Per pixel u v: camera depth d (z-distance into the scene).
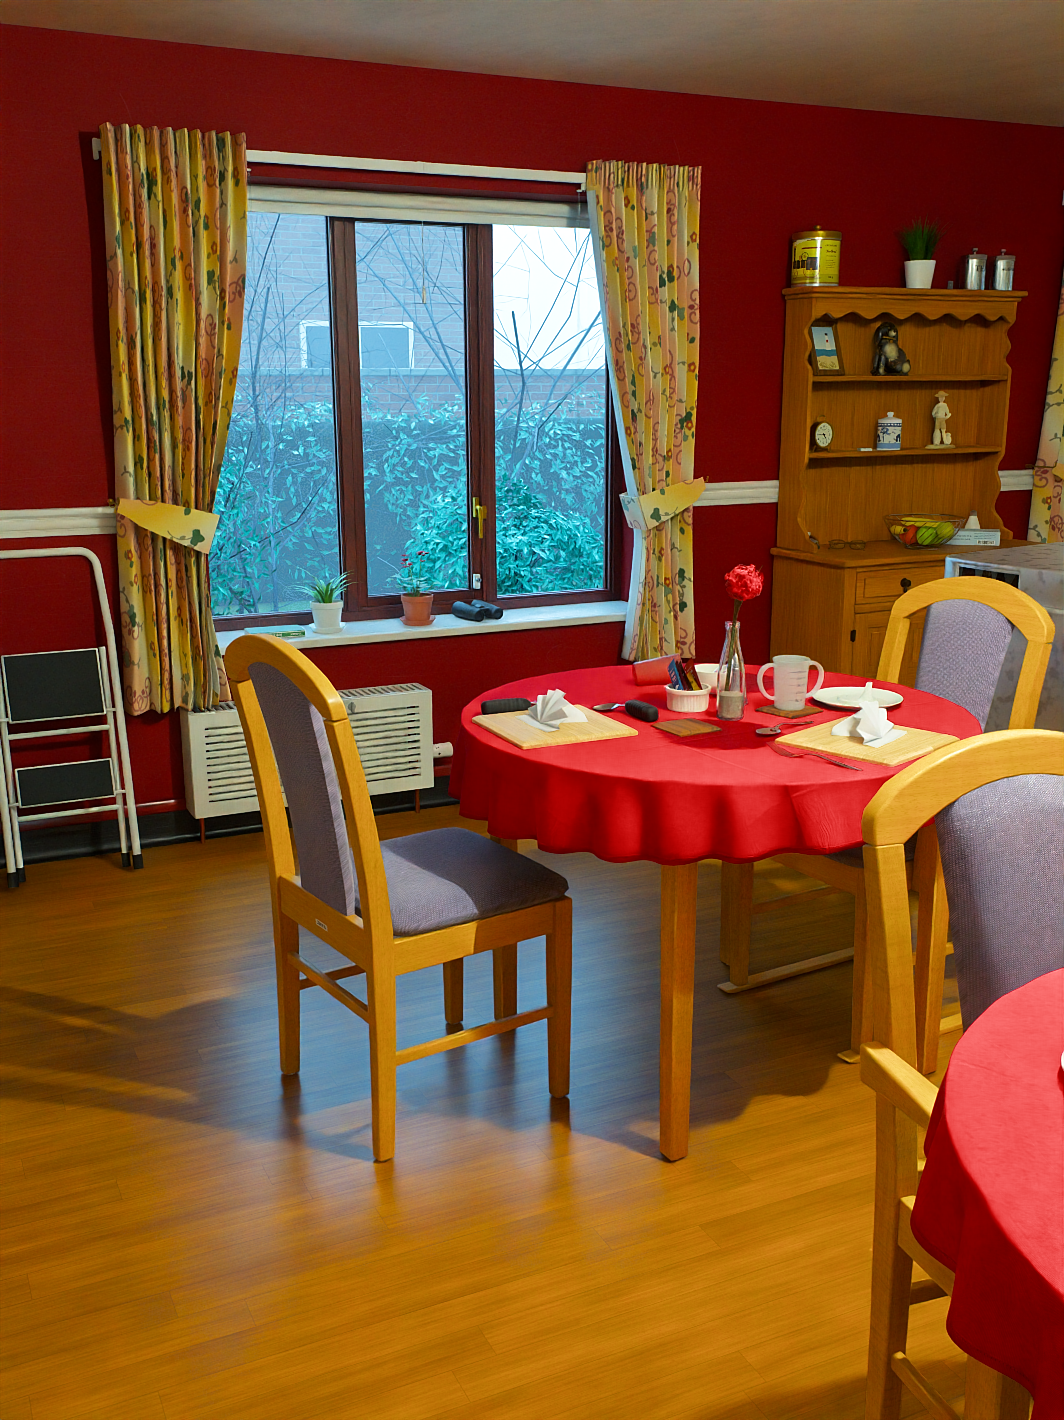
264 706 2.593
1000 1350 1.127
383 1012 2.525
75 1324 2.162
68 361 4.000
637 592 4.841
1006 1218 1.131
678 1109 2.566
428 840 2.896
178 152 3.909
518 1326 2.147
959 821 1.732
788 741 2.597
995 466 5.371
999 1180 1.183
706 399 4.930
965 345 5.323
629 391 4.659
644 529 4.761
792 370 4.961
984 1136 1.252
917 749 2.522
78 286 3.970
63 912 3.840
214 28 3.795
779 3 3.569
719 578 5.115
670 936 2.486
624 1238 2.365
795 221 4.931
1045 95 4.756
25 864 4.220
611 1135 2.686
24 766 4.188
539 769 2.499
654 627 4.891
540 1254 2.322
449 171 4.294
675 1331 2.135
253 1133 2.701
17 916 3.813
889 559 4.836
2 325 3.907
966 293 5.063
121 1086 2.886
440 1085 2.880
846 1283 2.247
